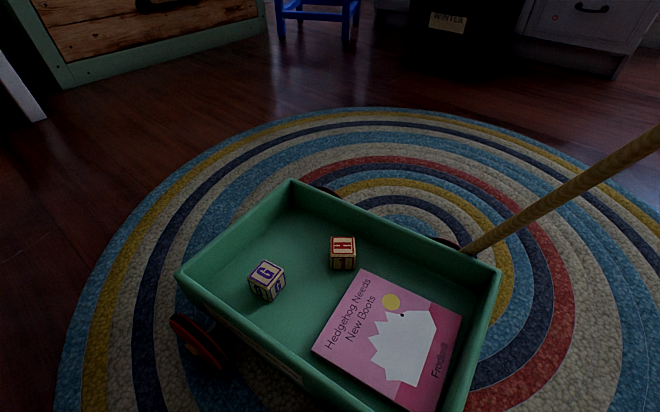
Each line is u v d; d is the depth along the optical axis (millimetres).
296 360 358
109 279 593
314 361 418
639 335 519
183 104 1127
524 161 878
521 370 479
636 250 649
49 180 811
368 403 383
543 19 1323
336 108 1106
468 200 758
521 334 519
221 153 897
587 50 1300
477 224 702
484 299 427
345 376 405
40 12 1067
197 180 808
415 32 1320
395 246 536
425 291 496
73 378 468
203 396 451
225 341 510
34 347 503
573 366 483
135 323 530
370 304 462
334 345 418
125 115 1065
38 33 1085
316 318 462
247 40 1674
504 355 495
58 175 826
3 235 674
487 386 464
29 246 653
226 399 450
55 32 1117
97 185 797
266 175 825
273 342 373
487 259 630
